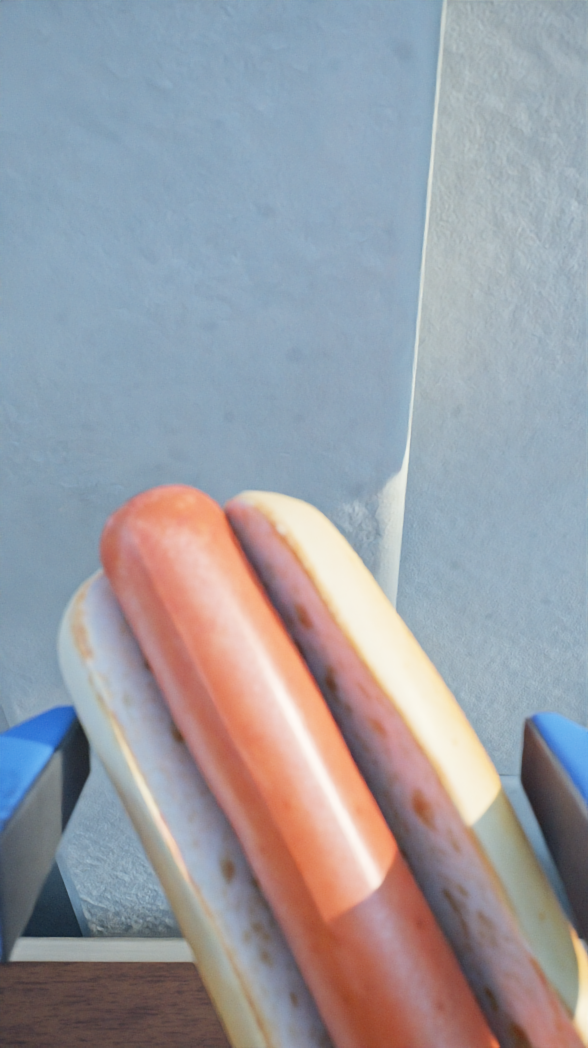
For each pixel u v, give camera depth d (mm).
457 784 109
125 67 158
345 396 201
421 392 251
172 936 367
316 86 159
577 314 235
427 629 312
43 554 232
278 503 115
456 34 193
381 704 112
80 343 193
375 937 102
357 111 162
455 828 110
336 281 183
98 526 226
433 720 111
